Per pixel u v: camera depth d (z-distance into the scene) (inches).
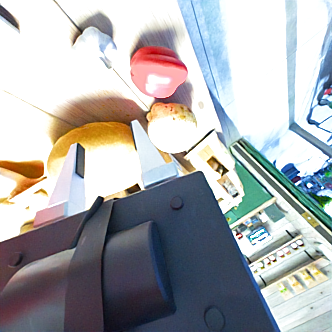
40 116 11.68
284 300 90.84
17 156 13.01
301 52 67.70
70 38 9.50
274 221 89.96
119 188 15.30
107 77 11.79
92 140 11.23
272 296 93.32
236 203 54.49
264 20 50.29
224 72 57.52
